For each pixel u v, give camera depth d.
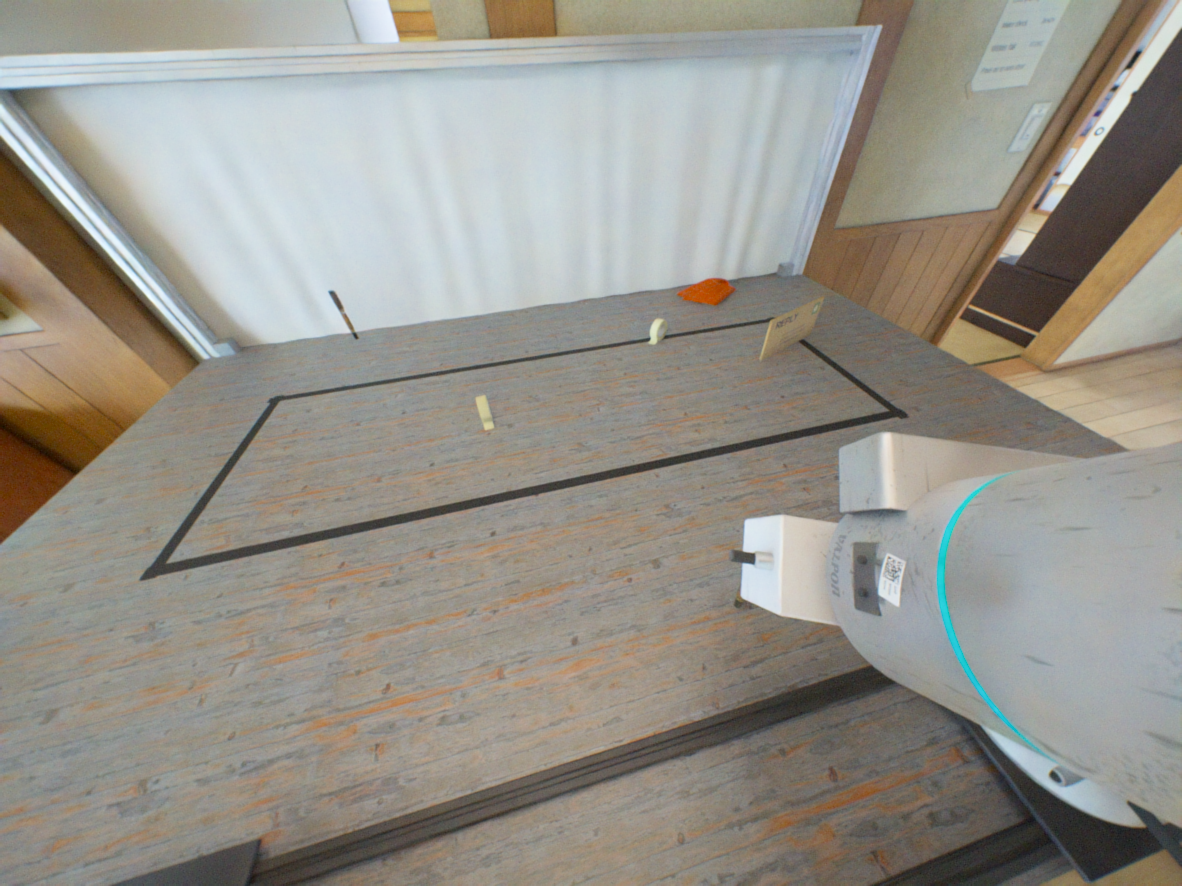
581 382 0.861
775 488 0.609
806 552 0.222
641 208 1.075
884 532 0.158
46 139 0.728
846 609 0.173
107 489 0.675
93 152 0.761
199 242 0.894
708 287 1.199
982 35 1.033
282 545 0.570
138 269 0.867
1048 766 0.319
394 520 0.595
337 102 0.794
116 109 0.731
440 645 0.454
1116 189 1.934
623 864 0.319
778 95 0.968
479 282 1.102
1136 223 1.806
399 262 1.020
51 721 0.414
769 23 0.909
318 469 0.689
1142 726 0.077
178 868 0.311
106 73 0.674
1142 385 2.075
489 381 0.881
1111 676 0.081
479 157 0.911
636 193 1.045
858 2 0.923
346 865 0.320
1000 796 0.339
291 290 1.003
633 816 0.339
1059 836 0.302
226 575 0.537
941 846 0.318
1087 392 2.052
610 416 0.765
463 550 0.550
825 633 0.445
